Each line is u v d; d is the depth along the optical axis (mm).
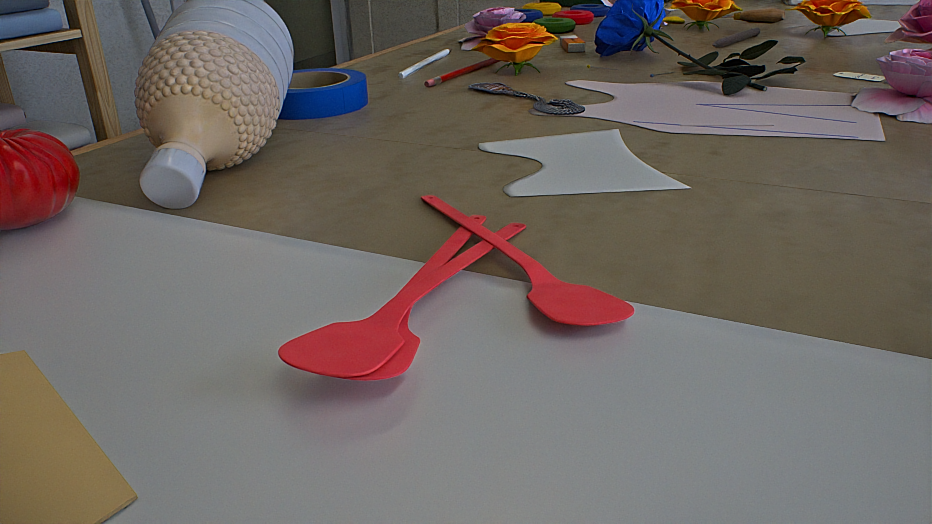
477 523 238
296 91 698
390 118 698
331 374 279
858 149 570
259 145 567
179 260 426
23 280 409
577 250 423
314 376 316
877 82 764
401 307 335
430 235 449
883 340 329
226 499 252
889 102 657
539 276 379
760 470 256
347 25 3495
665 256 412
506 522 238
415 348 309
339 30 3528
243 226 471
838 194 488
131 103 2464
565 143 606
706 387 300
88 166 595
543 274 381
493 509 244
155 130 526
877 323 342
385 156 593
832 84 762
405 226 463
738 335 334
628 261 408
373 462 266
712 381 304
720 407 288
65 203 477
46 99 2202
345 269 408
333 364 286
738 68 753
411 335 321
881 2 1258
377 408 295
